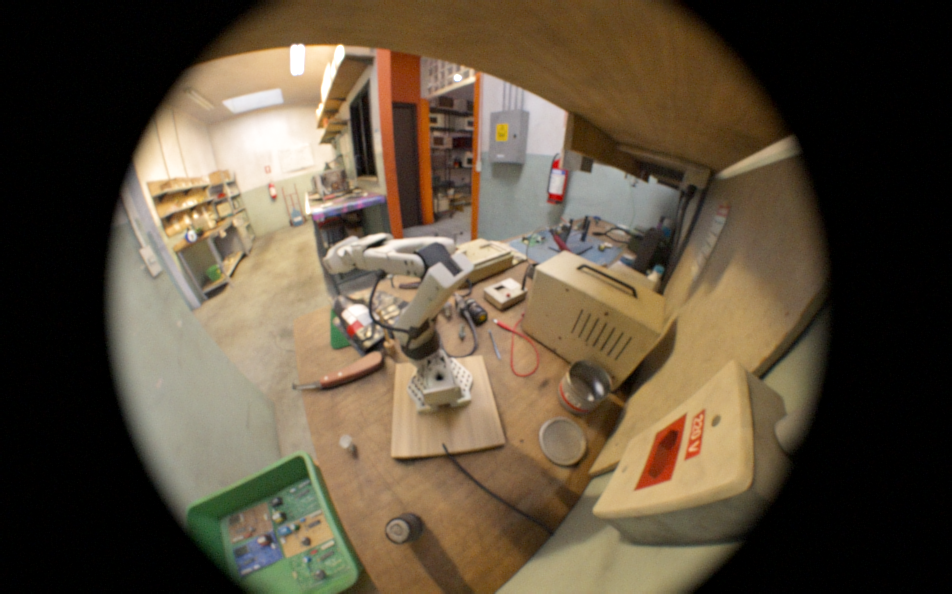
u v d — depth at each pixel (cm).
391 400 32.1
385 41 7.1
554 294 35.4
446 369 27.9
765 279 7.2
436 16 5.4
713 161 17.3
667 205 104.9
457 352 41.1
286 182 392.4
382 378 35.4
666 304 43.2
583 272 35.3
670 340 26.4
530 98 142.9
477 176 237.7
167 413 22.9
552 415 30.3
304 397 30.1
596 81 10.7
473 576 12.9
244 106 210.8
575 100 16.3
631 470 9.3
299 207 448.0
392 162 163.3
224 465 36.0
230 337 136.8
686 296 28.3
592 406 27.8
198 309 164.1
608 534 9.5
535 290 38.4
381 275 21.7
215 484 27.3
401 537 12.5
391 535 12.6
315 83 240.1
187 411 31.6
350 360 38.0
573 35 5.9
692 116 9.3
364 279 222.7
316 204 171.1
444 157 399.8
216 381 54.4
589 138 26.1
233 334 140.4
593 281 32.9
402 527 13.4
